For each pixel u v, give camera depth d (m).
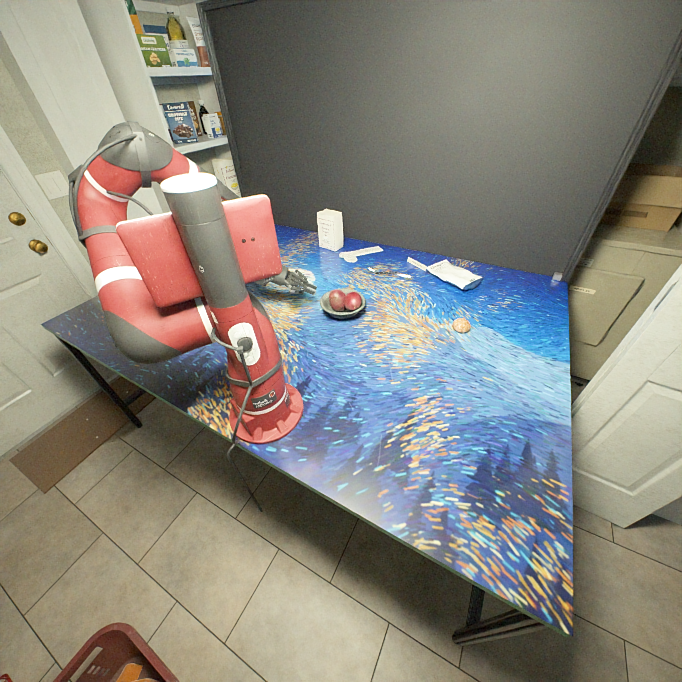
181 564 1.226
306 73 1.337
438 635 1.038
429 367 0.955
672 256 1.260
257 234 0.566
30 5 1.170
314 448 0.760
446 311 1.176
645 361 0.840
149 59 1.435
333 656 1.010
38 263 1.531
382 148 1.372
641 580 1.121
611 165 1.034
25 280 1.505
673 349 0.787
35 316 1.583
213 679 0.977
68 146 1.410
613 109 0.953
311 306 1.238
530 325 1.092
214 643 1.043
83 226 0.647
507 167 1.186
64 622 1.094
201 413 0.855
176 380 0.955
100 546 1.283
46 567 1.228
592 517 1.294
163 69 1.456
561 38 0.918
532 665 0.971
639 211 1.371
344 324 1.139
